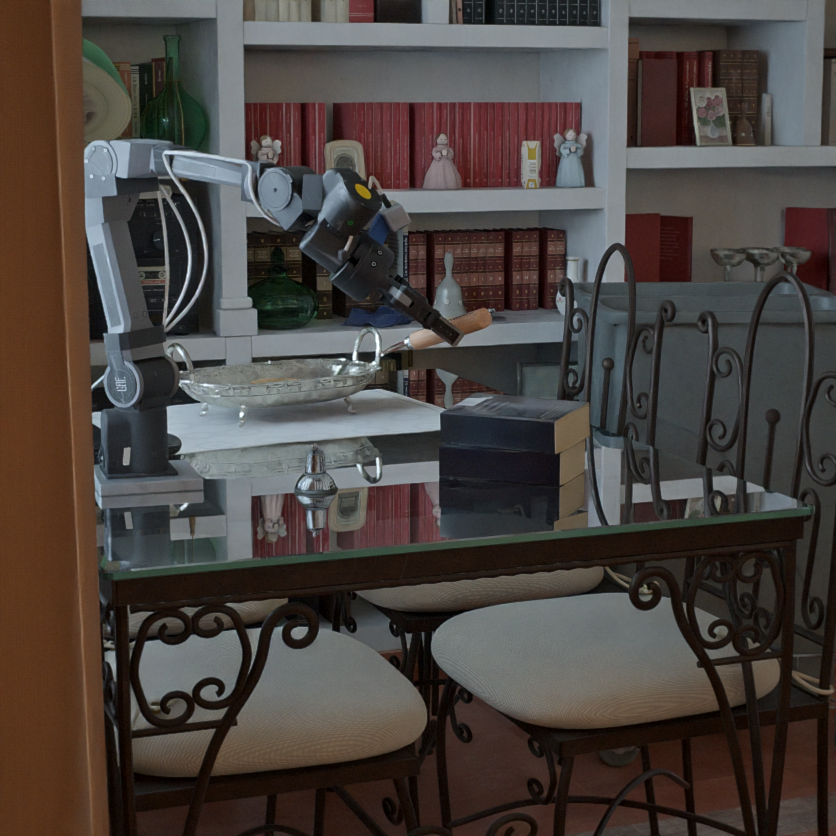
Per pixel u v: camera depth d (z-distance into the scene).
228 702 2.048
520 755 3.521
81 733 1.002
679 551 2.219
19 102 0.964
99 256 2.363
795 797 3.300
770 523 2.257
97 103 3.654
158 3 3.580
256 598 2.029
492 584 2.911
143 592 1.984
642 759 3.077
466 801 3.288
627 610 2.633
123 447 2.369
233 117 3.664
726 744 3.577
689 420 3.336
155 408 2.370
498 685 2.403
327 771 2.226
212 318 3.804
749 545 2.251
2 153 0.966
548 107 4.036
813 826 3.166
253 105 3.800
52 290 0.977
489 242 4.115
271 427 2.825
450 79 4.198
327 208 2.152
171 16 3.593
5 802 1.018
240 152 3.681
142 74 3.757
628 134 4.134
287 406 3.022
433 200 3.852
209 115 3.724
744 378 2.679
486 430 2.416
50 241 0.974
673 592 2.232
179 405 3.031
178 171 2.275
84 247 0.937
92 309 3.642
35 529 0.996
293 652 2.432
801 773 3.418
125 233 2.378
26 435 0.988
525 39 3.867
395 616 2.928
